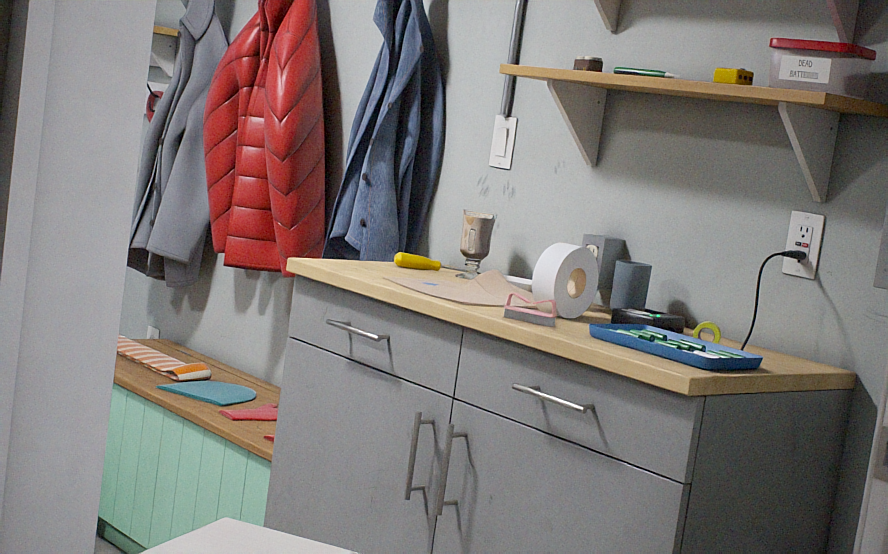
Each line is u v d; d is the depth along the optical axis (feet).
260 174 11.511
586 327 8.056
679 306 8.750
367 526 8.847
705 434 6.952
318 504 9.257
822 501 7.765
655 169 8.936
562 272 8.197
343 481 9.055
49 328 2.122
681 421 6.939
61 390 2.154
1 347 2.060
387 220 10.343
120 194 2.168
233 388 11.654
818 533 7.797
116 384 11.718
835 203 7.910
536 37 9.810
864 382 7.731
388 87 10.451
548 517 7.623
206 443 10.591
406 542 8.545
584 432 7.439
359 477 8.926
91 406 2.199
